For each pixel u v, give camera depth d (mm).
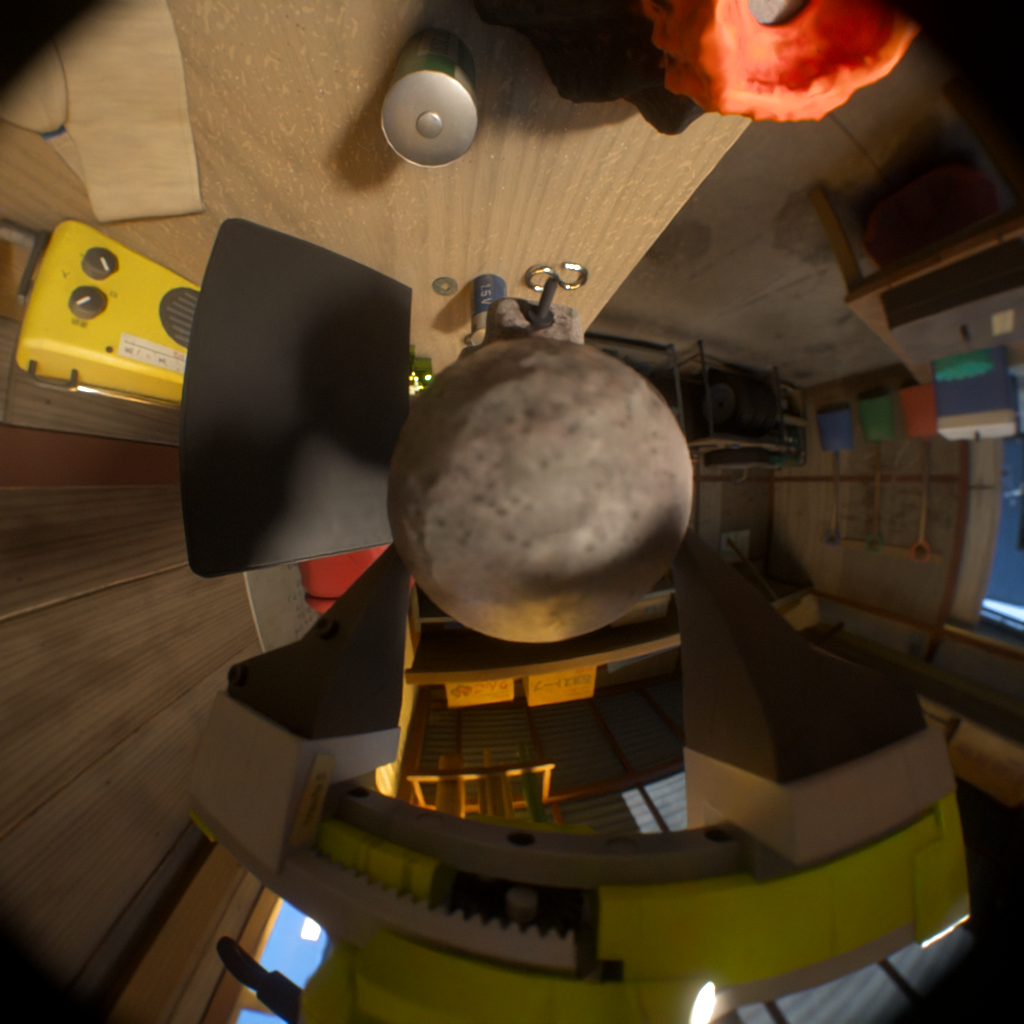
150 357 95
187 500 91
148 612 185
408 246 141
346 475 162
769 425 1453
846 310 605
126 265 59
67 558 101
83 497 120
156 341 96
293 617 486
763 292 738
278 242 103
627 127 57
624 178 86
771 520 2088
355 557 376
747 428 1498
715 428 1657
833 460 1395
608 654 1364
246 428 112
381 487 183
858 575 1185
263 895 149
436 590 55
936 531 615
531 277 177
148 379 102
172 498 235
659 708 1766
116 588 150
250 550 117
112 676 122
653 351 1370
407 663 1663
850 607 1254
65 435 96
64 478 99
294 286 118
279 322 116
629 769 1251
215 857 123
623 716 1779
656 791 1072
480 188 100
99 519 137
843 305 588
